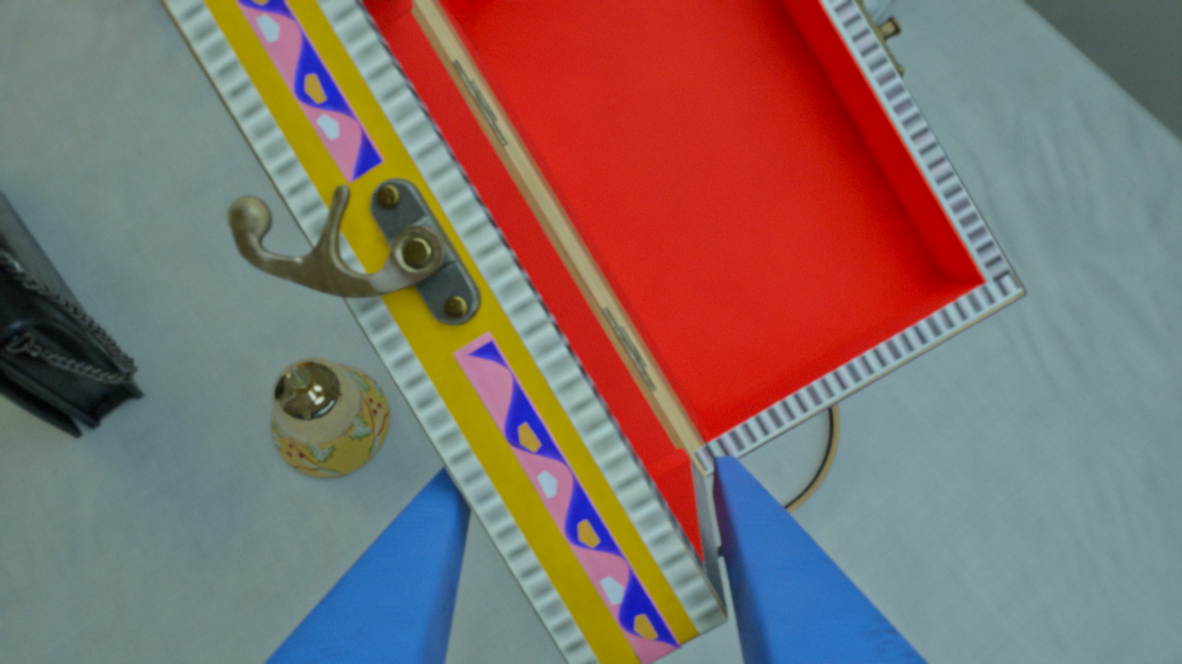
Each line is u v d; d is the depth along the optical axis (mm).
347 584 138
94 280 650
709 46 272
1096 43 980
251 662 555
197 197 678
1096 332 658
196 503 591
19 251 532
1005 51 755
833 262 275
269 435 610
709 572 161
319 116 152
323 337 638
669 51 273
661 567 154
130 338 634
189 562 577
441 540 149
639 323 267
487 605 572
